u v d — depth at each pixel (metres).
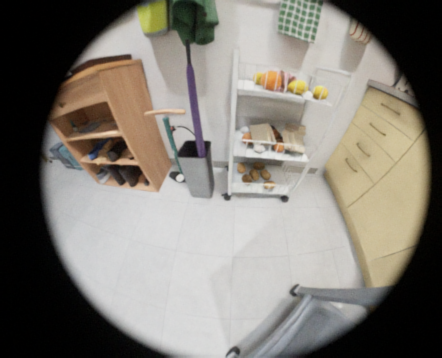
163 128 0.814
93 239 0.544
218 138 0.881
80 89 0.293
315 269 0.563
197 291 0.484
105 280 0.408
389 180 0.419
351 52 0.383
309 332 0.211
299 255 0.629
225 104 0.699
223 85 0.615
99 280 0.395
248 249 0.658
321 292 0.299
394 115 0.364
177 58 0.493
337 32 0.332
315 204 0.880
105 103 0.611
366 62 0.393
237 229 0.739
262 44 0.447
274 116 0.741
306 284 0.510
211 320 0.390
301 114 0.680
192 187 0.780
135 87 0.495
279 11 0.294
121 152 0.701
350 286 0.457
